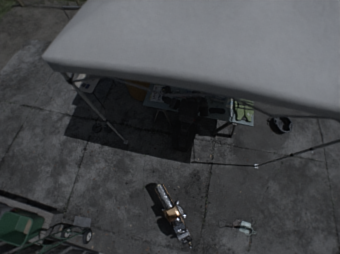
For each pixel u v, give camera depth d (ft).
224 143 10.883
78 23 3.647
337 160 10.294
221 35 3.216
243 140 10.960
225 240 8.524
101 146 10.778
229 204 9.347
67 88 12.726
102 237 8.547
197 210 9.242
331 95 3.007
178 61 3.240
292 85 3.074
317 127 11.343
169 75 3.389
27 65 13.938
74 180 9.837
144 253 8.260
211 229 8.792
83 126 11.353
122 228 8.789
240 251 8.260
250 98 3.489
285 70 3.125
